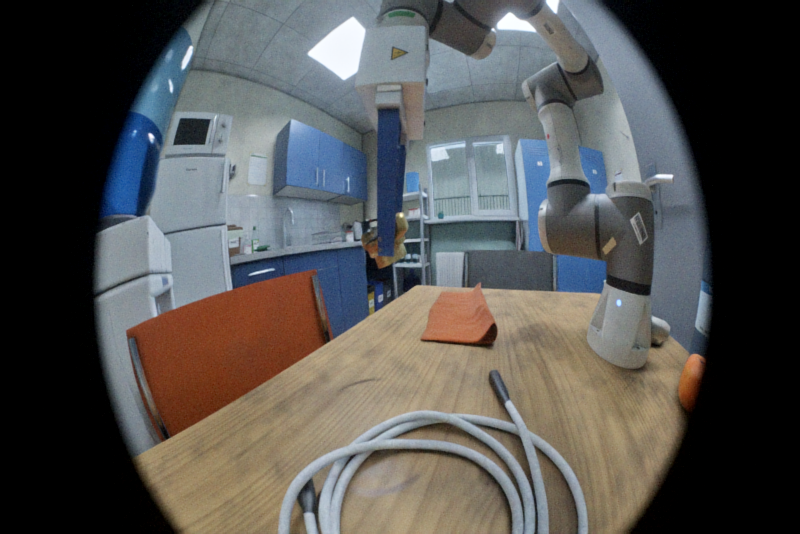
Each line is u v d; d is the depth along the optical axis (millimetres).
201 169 456
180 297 426
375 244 154
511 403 121
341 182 1939
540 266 569
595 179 980
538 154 1262
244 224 1194
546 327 247
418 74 89
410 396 164
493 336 238
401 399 160
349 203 2473
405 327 316
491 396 147
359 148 2628
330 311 1592
